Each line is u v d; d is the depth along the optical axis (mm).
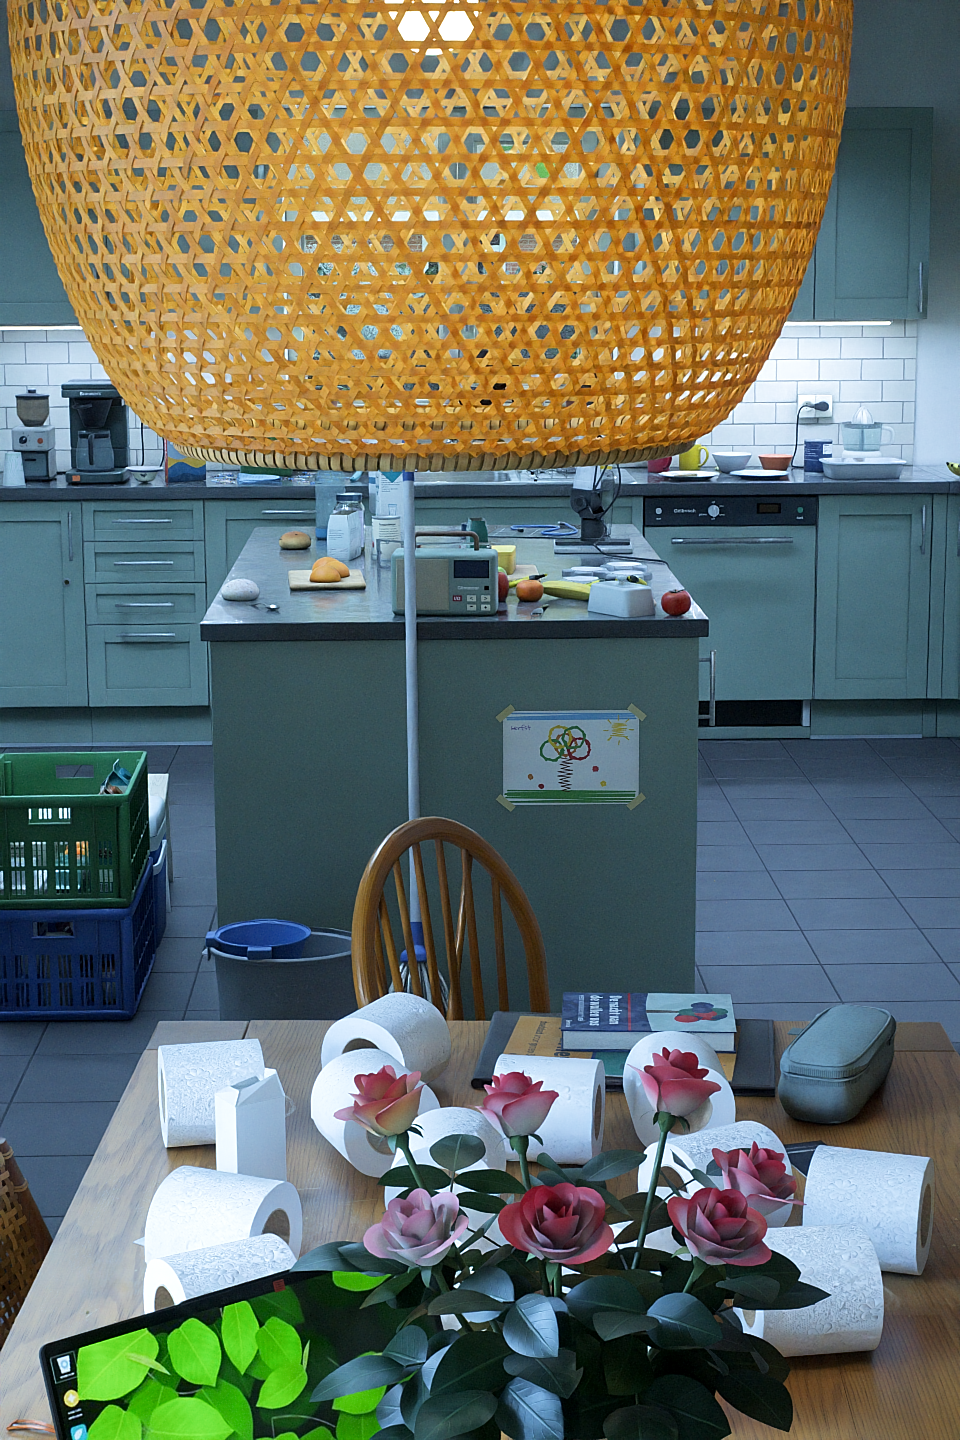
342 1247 1492
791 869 6778
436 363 1391
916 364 8869
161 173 8355
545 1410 1372
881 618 8443
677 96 1772
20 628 8370
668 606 5311
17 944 5439
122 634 8333
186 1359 1680
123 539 8314
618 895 5396
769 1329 2057
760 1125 2363
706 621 5279
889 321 8575
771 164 1428
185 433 1516
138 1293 2238
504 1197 2460
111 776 5767
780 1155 1486
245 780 5324
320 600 5581
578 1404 1396
